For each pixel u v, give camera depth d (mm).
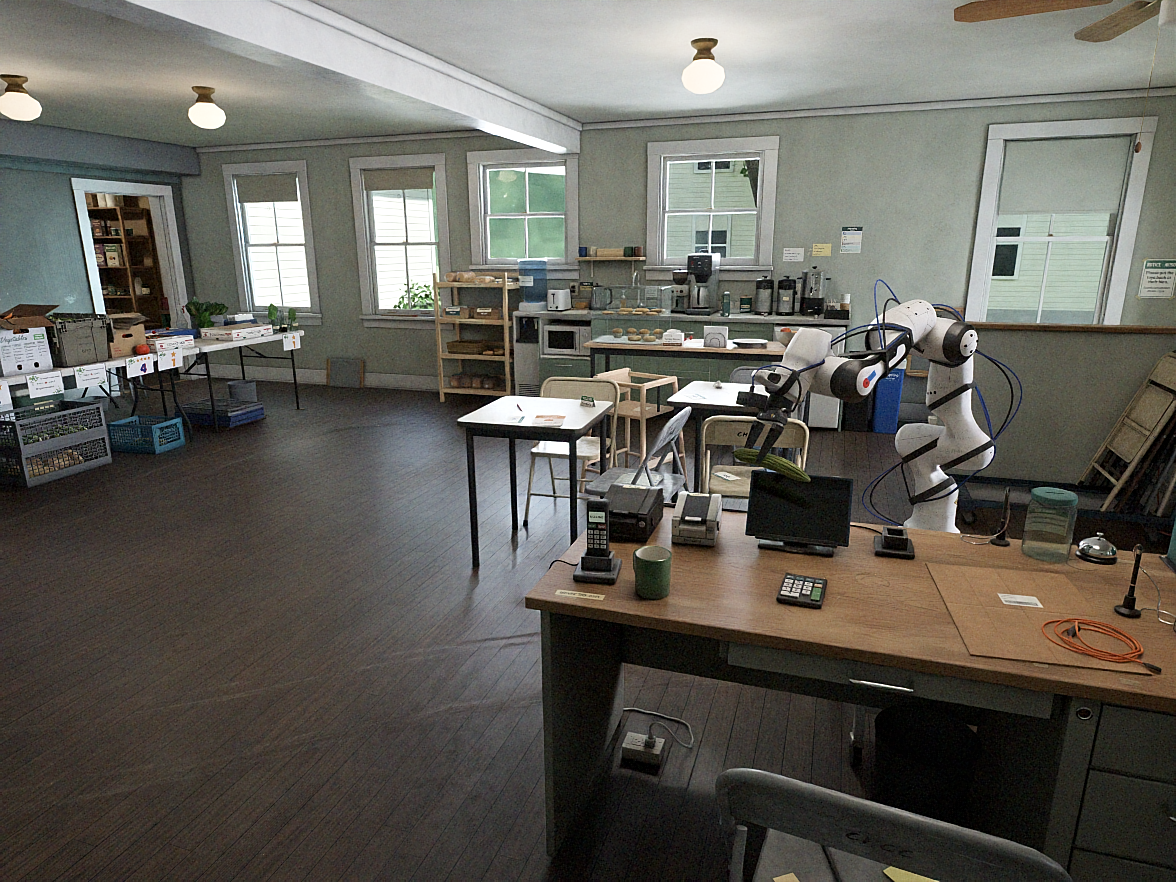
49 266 6962
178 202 8245
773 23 3657
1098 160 5484
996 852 923
